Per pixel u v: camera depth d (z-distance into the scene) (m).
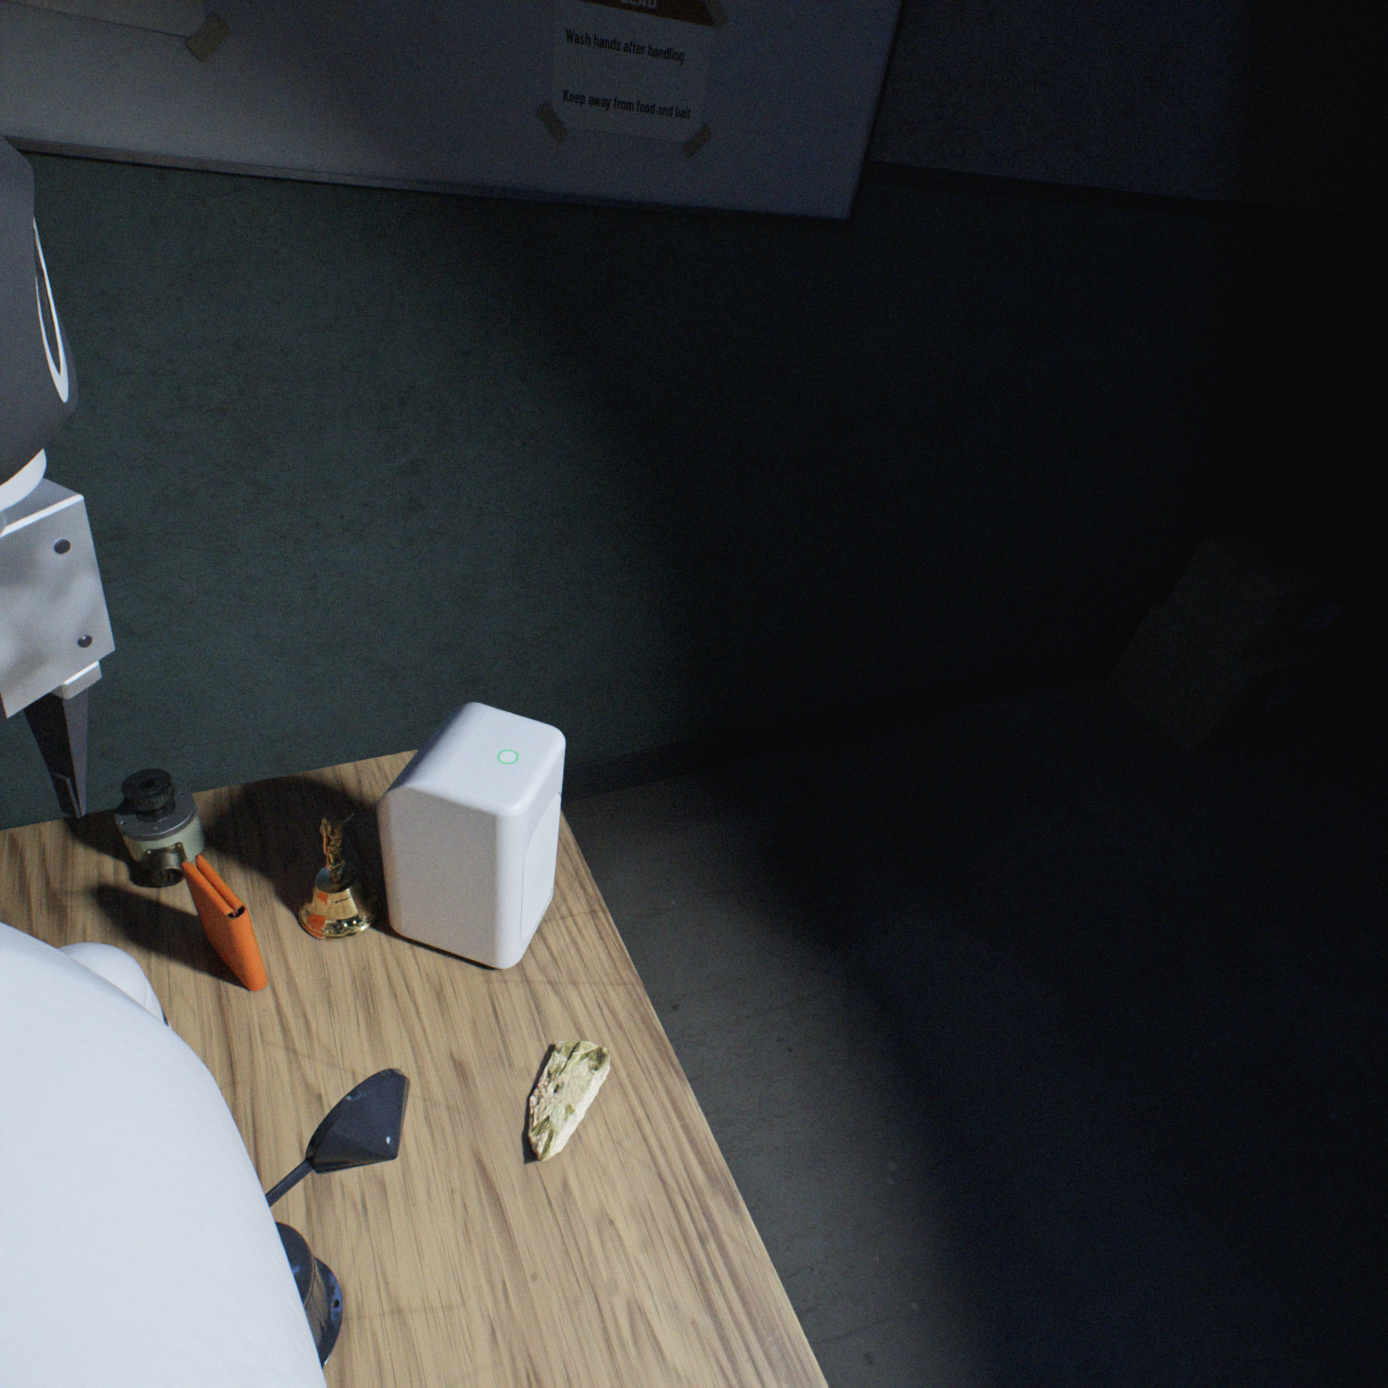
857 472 1.730
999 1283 1.370
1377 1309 1.447
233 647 1.367
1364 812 2.454
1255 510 2.551
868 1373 1.252
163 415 1.117
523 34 1.025
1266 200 1.759
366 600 1.419
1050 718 2.539
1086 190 1.541
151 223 0.991
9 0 0.838
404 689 1.571
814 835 2.029
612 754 1.948
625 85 1.104
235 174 0.995
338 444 1.238
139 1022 0.083
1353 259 2.005
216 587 1.292
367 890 0.714
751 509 1.668
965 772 2.291
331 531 1.317
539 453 1.390
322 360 1.159
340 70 0.972
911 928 1.871
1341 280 2.035
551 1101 0.619
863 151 1.298
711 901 1.836
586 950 0.731
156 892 0.703
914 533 1.927
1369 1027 1.881
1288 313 2.025
